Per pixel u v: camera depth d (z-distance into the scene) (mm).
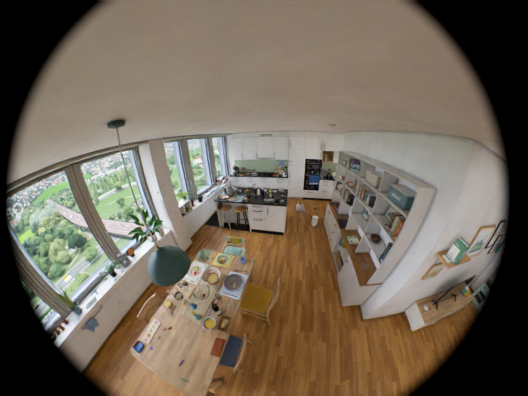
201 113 840
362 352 832
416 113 373
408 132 915
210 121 1294
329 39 145
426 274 680
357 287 1306
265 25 129
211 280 1512
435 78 99
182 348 735
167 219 2519
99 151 1053
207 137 4324
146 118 604
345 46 153
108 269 1250
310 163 4541
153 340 722
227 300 1307
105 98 212
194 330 937
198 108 688
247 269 1732
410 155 941
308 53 208
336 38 137
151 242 2232
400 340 711
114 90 201
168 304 1129
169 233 2610
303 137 4284
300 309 1690
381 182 1266
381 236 1445
